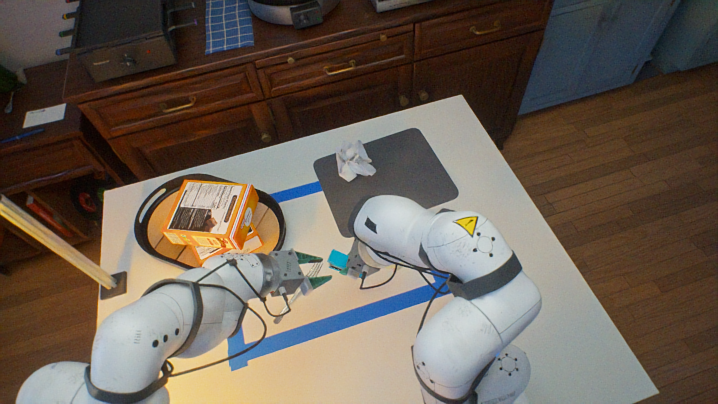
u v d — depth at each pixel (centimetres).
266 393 90.5
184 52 128.9
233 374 93.1
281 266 75.3
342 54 137.5
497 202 114.5
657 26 196.1
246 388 91.3
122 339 45.3
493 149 125.0
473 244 49.2
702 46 217.1
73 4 149.8
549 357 91.4
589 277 174.3
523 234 108.6
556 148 213.7
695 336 158.9
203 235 98.0
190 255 108.5
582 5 172.3
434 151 125.9
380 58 144.4
